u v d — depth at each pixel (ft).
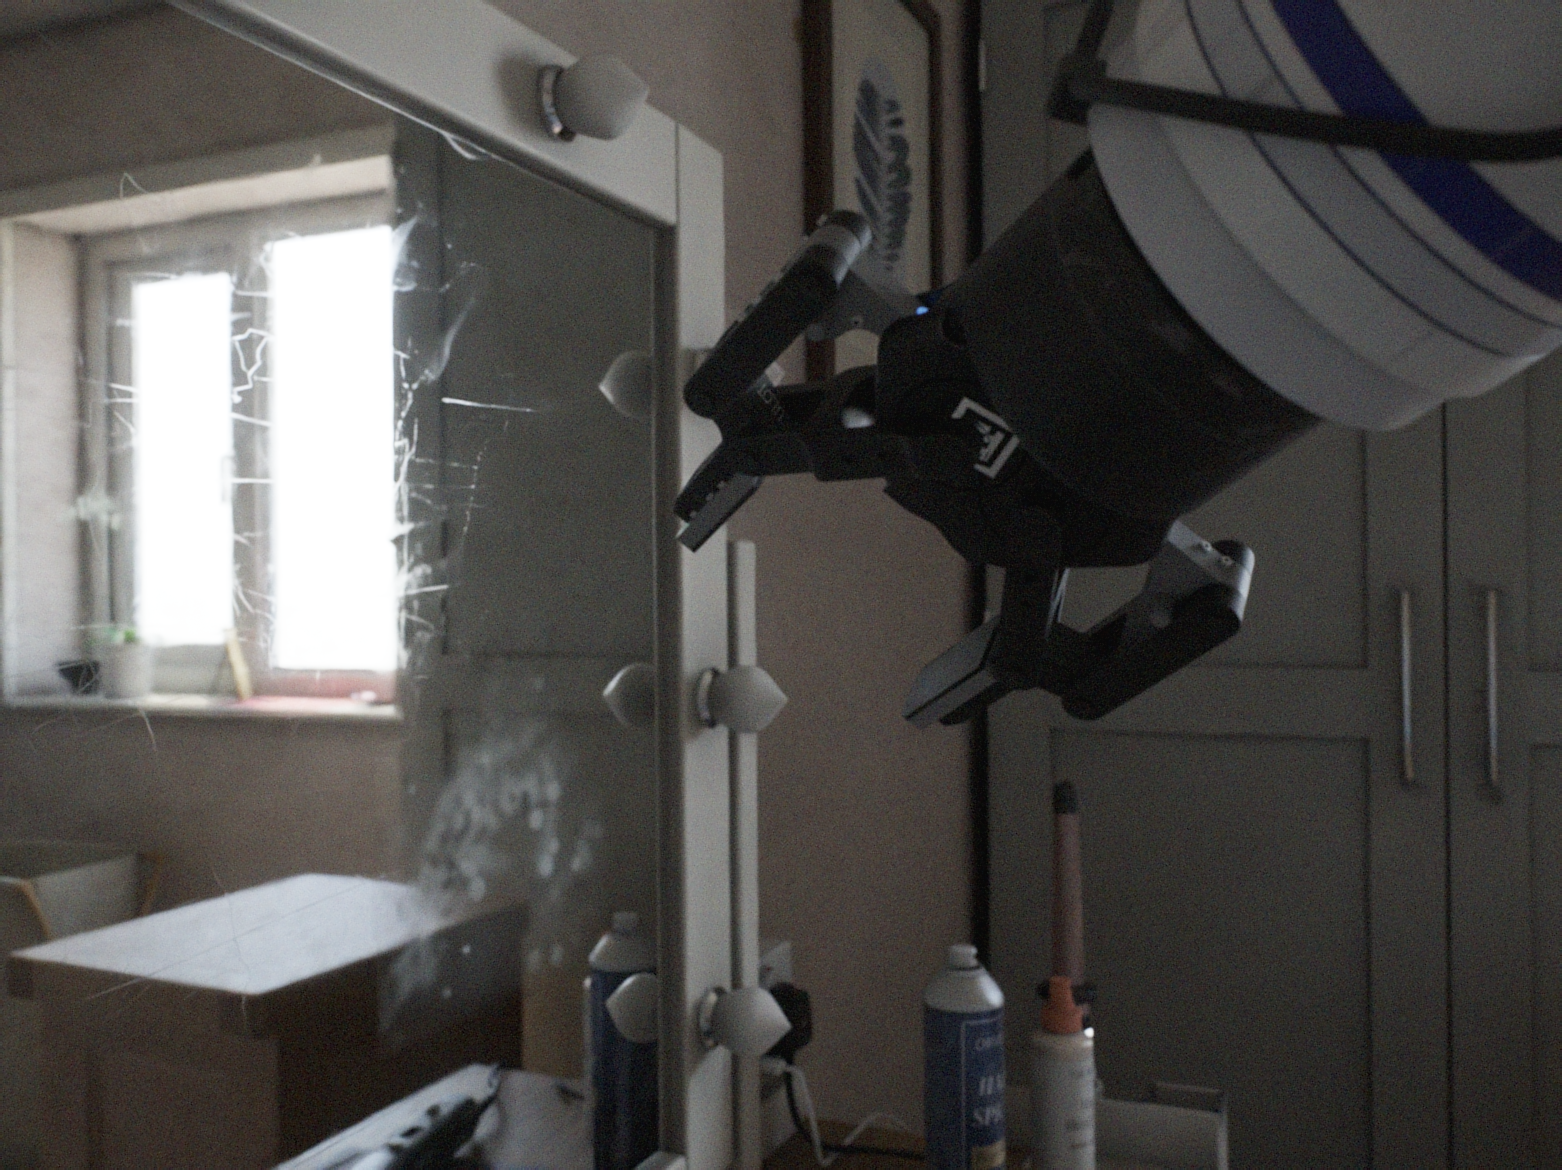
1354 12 0.693
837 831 4.244
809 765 4.045
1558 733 4.719
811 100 4.023
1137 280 0.857
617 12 3.069
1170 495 0.958
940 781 5.215
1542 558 4.758
